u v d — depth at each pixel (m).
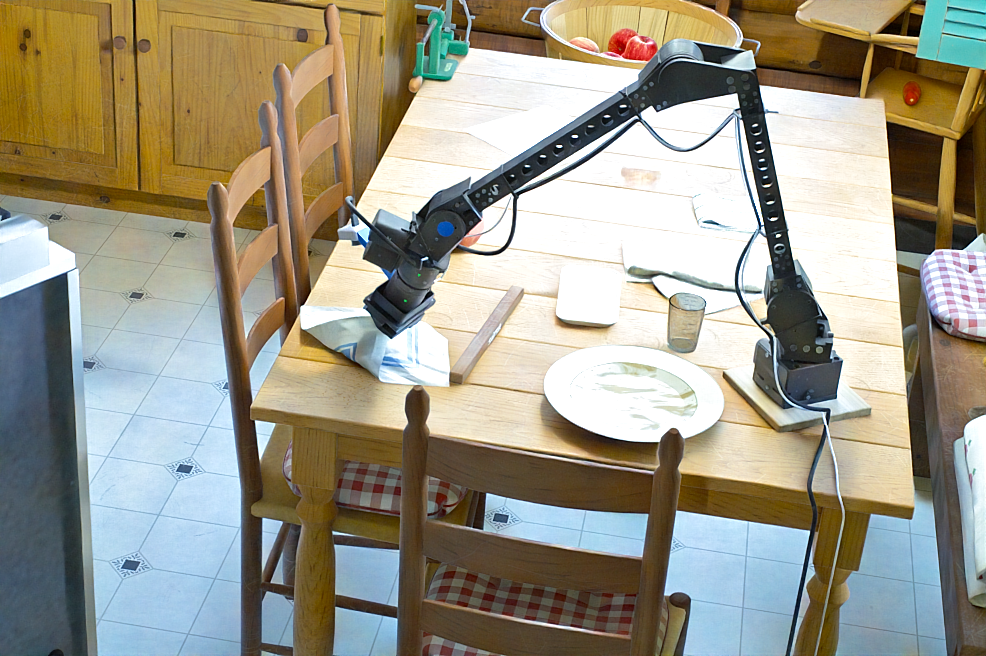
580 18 4.202
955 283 3.607
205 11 4.337
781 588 3.512
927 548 3.663
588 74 3.759
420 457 2.213
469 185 2.529
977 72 4.051
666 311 2.894
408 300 2.625
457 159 3.343
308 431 2.627
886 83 4.360
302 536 2.746
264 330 2.984
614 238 3.107
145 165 4.570
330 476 2.660
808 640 2.676
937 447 3.207
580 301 2.890
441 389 2.639
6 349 2.599
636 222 3.168
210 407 3.923
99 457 3.728
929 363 3.460
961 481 3.033
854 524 2.553
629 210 3.208
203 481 3.681
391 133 4.587
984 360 3.401
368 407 2.582
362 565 3.478
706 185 3.324
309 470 2.661
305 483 2.674
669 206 3.234
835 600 2.629
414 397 2.165
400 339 2.723
